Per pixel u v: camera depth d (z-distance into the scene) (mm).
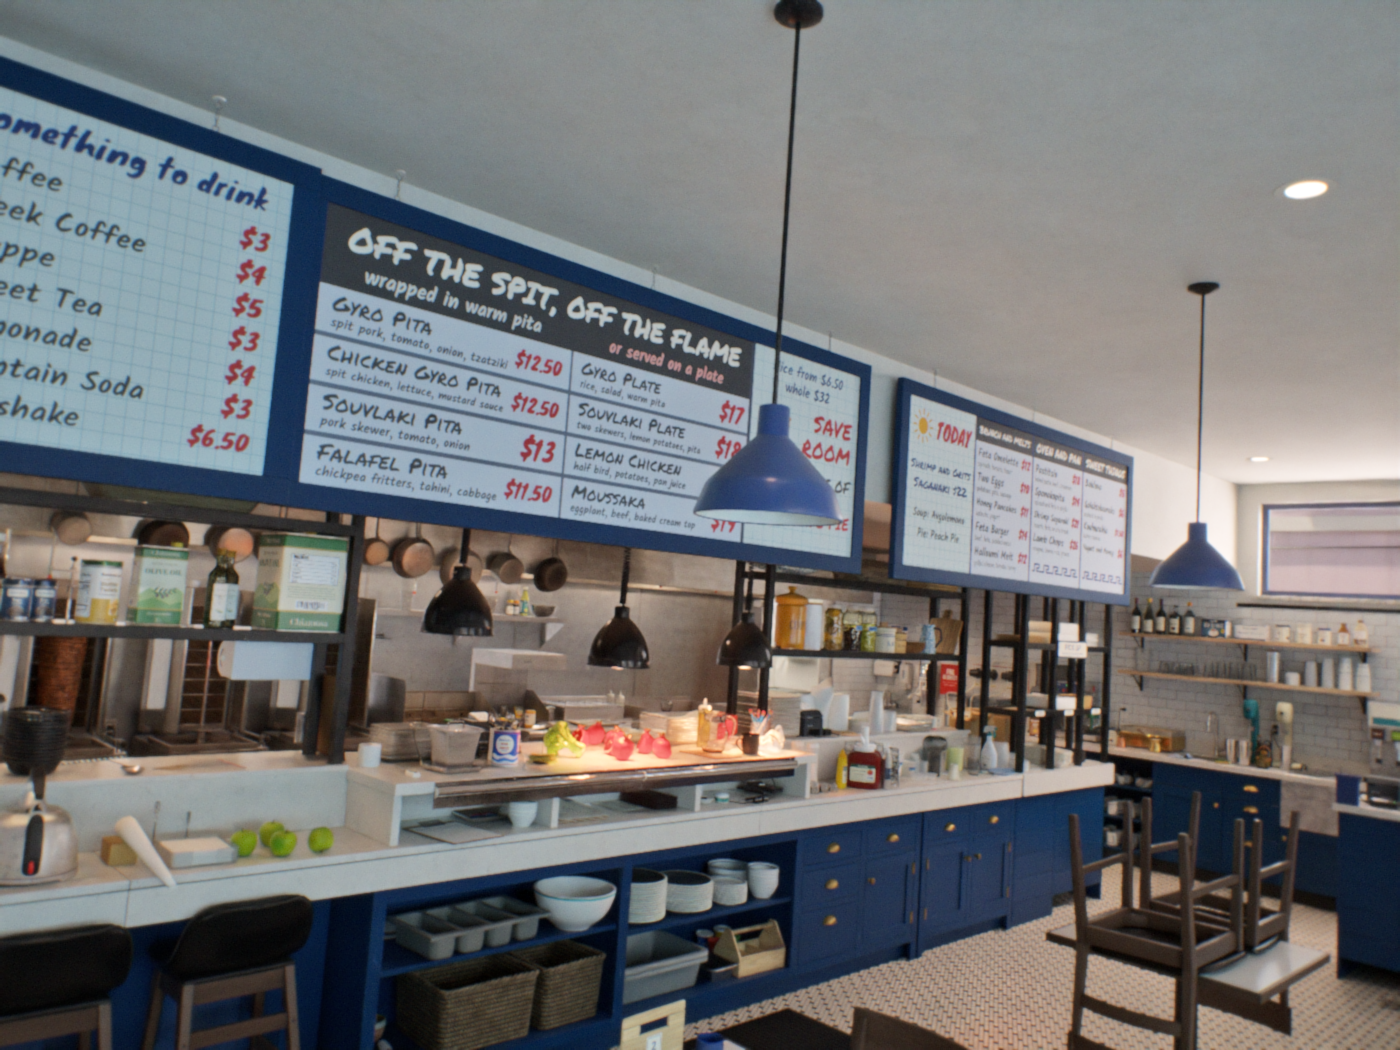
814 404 4696
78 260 2635
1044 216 3315
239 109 2948
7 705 5135
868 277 4019
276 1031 3498
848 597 8599
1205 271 3706
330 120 2979
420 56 2587
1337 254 3464
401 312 3295
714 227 3605
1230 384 5281
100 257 2670
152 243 2756
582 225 3673
